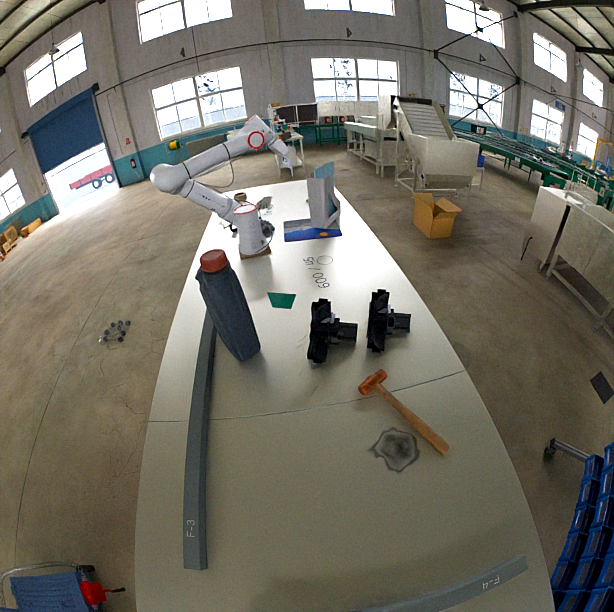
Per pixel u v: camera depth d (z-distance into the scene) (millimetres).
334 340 789
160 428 621
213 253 590
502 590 192
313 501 466
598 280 1322
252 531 418
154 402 686
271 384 717
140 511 433
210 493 487
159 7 4344
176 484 500
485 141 5176
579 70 4700
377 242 1245
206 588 303
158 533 396
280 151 1080
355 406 639
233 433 610
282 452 564
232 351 763
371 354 759
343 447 559
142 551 351
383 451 536
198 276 611
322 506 456
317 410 643
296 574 337
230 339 703
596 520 316
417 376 679
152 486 490
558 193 1706
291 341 831
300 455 555
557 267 1932
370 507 439
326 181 1224
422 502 424
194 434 571
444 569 289
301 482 504
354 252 1191
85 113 6241
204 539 391
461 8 4583
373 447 548
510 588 186
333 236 1322
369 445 554
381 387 645
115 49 4924
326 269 1108
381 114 3947
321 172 1244
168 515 435
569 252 1644
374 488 472
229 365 779
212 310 675
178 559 351
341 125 7635
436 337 772
